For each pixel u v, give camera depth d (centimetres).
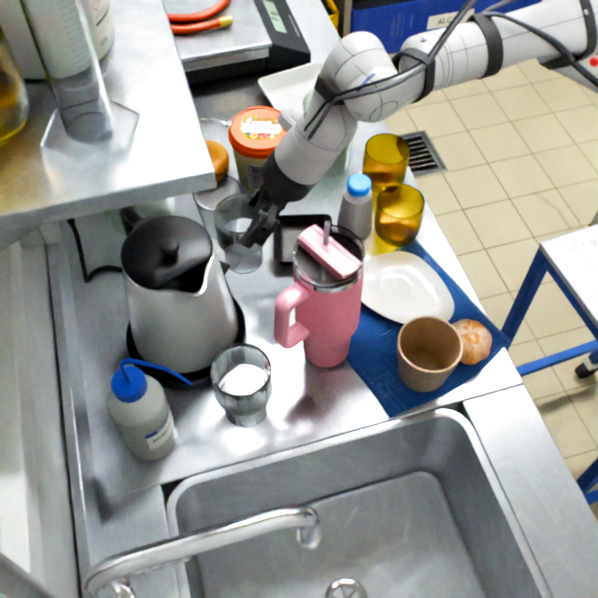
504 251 230.5
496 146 259.2
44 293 98.1
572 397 199.6
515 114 269.5
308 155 89.5
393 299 110.0
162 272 86.6
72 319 105.3
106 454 96.0
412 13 277.7
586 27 86.6
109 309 109.9
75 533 82.9
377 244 117.4
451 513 112.9
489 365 104.0
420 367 102.9
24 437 62.4
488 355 104.8
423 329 99.8
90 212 55.1
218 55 134.4
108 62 63.4
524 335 211.7
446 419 100.0
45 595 56.0
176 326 91.6
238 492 100.8
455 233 234.9
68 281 109.9
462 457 102.2
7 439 61.3
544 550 88.5
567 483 93.6
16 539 56.4
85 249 116.9
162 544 56.3
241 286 112.4
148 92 61.0
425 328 99.6
